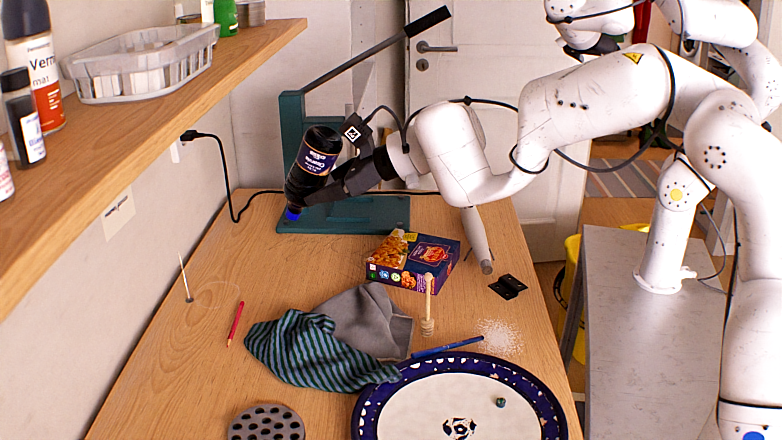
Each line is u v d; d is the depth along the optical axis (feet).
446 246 3.285
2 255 0.933
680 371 3.072
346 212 3.861
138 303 2.839
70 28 2.056
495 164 7.887
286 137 3.582
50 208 1.115
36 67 1.481
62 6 1.967
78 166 1.335
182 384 2.435
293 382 2.428
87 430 2.220
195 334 2.764
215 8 2.996
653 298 3.765
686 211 3.563
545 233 8.516
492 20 6.918
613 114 1.780
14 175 1.305
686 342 3.307
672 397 2.886
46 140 1.554
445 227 3.751
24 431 1.748
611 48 3.190
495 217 3.869
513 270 3.271
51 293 2.025
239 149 4.493
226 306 2.984
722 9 2.589
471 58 7.118
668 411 2.793
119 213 2.627
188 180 3.547
